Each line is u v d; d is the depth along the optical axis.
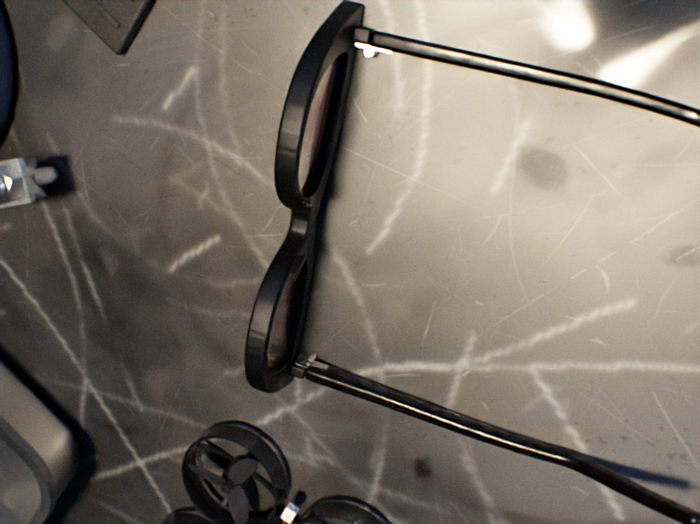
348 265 0.241
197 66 0.241
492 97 0.206
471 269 0.224
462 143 0.214
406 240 0.230
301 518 0.282
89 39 0.254
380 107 0.220
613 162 0.199
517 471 0.239
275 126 0.236
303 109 0.180
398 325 0.240
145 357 0.289
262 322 0.203
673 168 0.194
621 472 0.225
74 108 0.266
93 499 0.328
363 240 0.236
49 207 0.285
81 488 0.329
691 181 0.193
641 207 0.200
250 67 0.233
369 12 0.213
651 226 0.200
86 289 0.291
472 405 0.238
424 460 0.252
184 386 0.286
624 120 0.195
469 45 0.205
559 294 0.216
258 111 0.237
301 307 0.242
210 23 0.234
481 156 0.213
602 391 0.220
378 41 0.205
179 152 0.254
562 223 0.209
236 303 0.263
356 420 0.258
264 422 0.275
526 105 0.203
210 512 0.284
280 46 0.227
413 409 0.239
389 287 0.237
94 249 0.282
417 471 0.255
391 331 0.242
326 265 0.244
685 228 0.197
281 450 0.276
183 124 0.249
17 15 0.263
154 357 0.287
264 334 0.204
